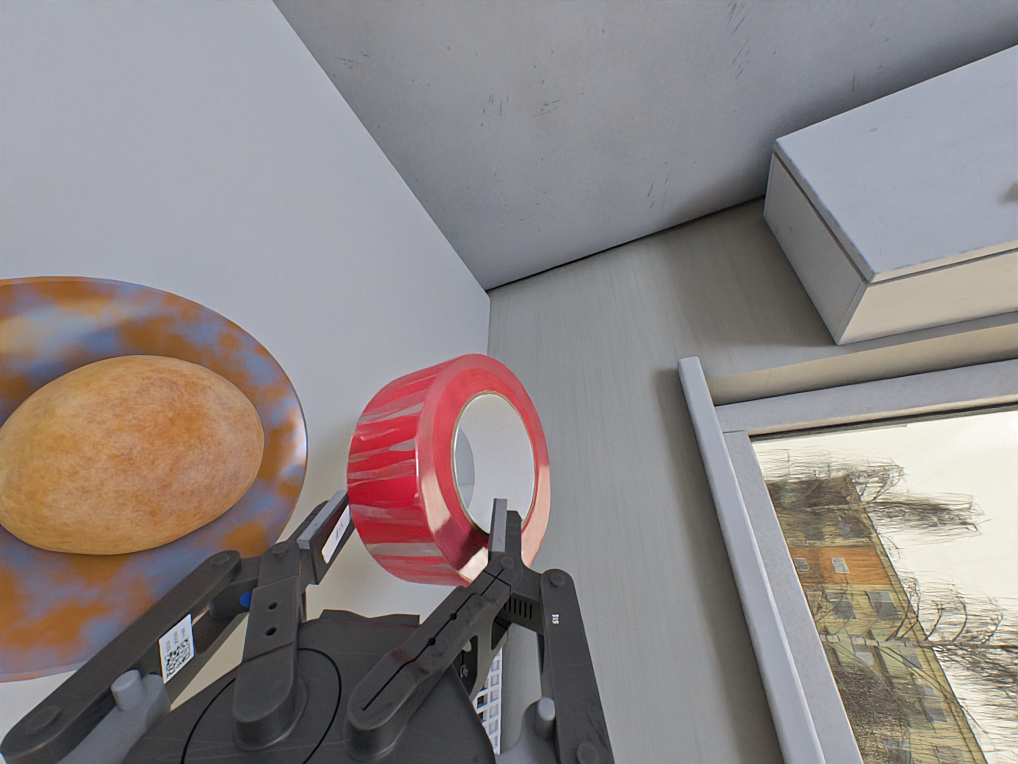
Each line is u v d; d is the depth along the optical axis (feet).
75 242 0.580
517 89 1.702
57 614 0.466
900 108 1.523
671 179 2.055
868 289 1.311
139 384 0.480
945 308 1.388
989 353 1.550
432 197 2.178
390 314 1.267
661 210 2.221
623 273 2.356
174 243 0.707
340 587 0.874
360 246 1.200
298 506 0.822
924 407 1.628
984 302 1.356
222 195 0.814
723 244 2.126
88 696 0.285
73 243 0.578
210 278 0.754
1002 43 1.528
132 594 0.532
